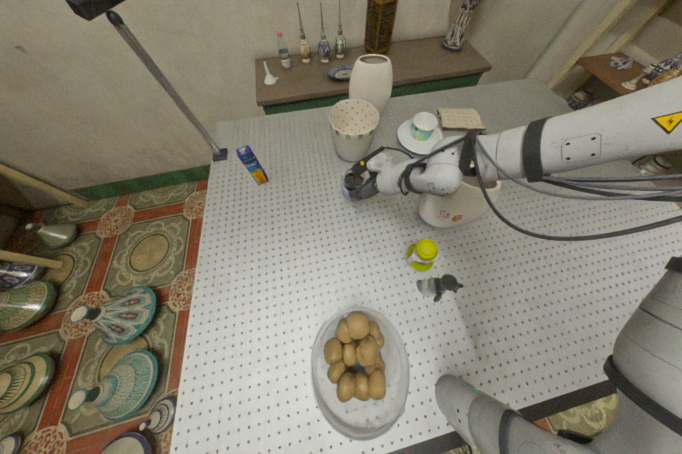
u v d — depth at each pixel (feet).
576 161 0.687
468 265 2.022
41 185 4.745
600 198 0.610
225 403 1.536
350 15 3.570
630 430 0.656
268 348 1.697
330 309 1.835
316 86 3.389
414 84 3.689
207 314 1.812
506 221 0.772
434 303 1.861
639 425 0.621
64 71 3.284
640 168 3.683
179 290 4.589
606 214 2.293
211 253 2.068
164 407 3.498
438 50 3.942
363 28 3.782
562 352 1.693
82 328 4.236
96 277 4.709
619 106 0.591
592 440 0.806
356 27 3.742
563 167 0.727
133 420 3.590
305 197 2.381
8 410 3.445
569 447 0.724
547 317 1.812
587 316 1.817
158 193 5.777
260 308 1.836
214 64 3.695
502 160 0.851
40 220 5.373
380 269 2.001
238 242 2.138
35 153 4.254
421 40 4.120
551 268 2.012
